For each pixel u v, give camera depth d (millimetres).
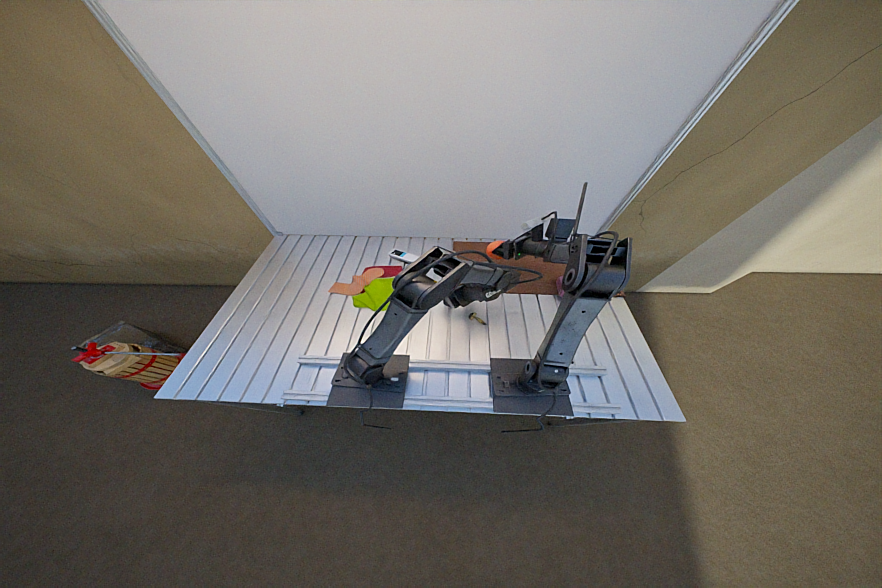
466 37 537
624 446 1241
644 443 1248
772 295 1829
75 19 684
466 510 1094
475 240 1070
